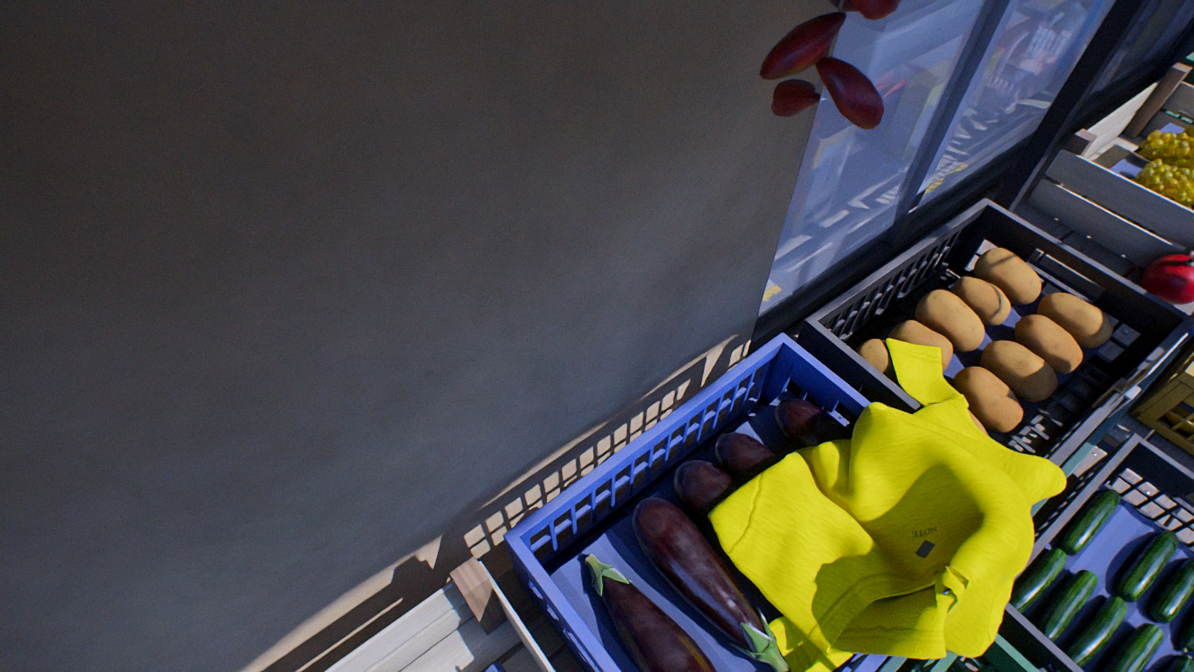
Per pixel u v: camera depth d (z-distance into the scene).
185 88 0.281
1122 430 1.156
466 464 0.644
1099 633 0.855
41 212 0.276
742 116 0.564
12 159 0.258
